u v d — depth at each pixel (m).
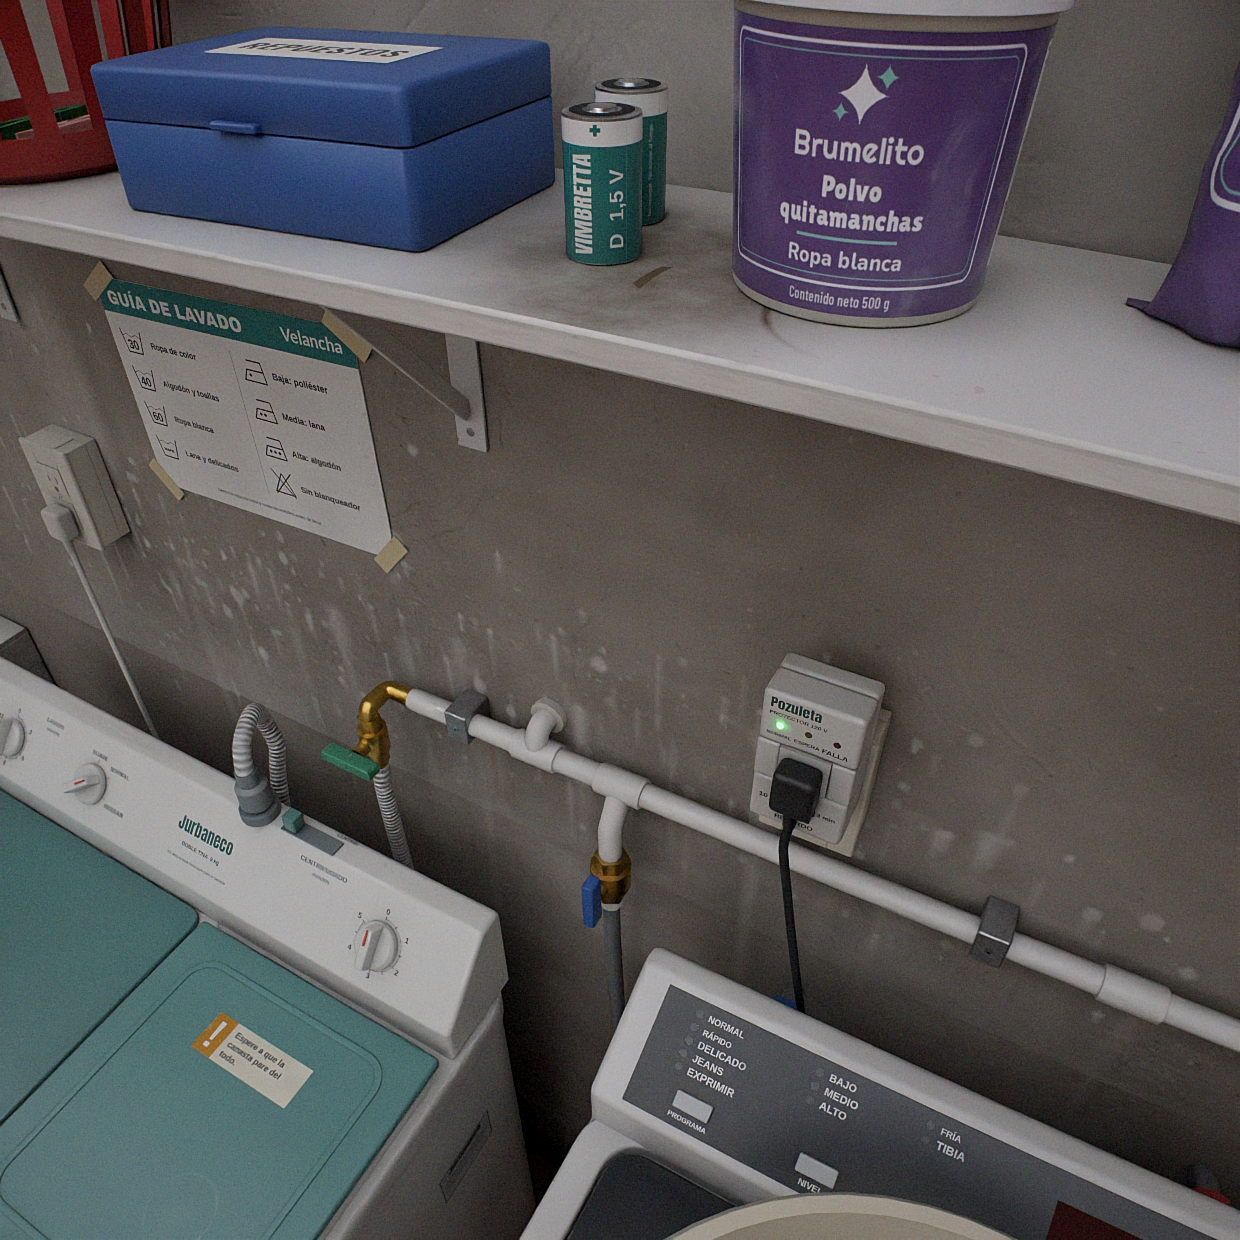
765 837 0.761
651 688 0.764
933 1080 0.692
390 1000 0.901
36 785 1.099
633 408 0.617
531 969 1.173
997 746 0.630
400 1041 0.894
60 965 0.970
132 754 1.048
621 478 0.656
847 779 0.595
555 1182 0.730
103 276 0.801
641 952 1.019
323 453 0.792
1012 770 0.635
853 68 0.302
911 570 0.585
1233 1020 0.635
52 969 0.966
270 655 1.043
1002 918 0.693
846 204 0.330
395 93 0.384
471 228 0.455
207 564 0.996
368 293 0.400
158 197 0.473
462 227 0.447
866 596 0.612
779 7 0.305
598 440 0.646
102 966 0.970
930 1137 0.672
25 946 0.986
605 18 0.483
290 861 0.957
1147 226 0.420
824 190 0.331
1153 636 0.533
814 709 0.575
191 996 0.928
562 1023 1.221
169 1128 0.829
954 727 0.639
